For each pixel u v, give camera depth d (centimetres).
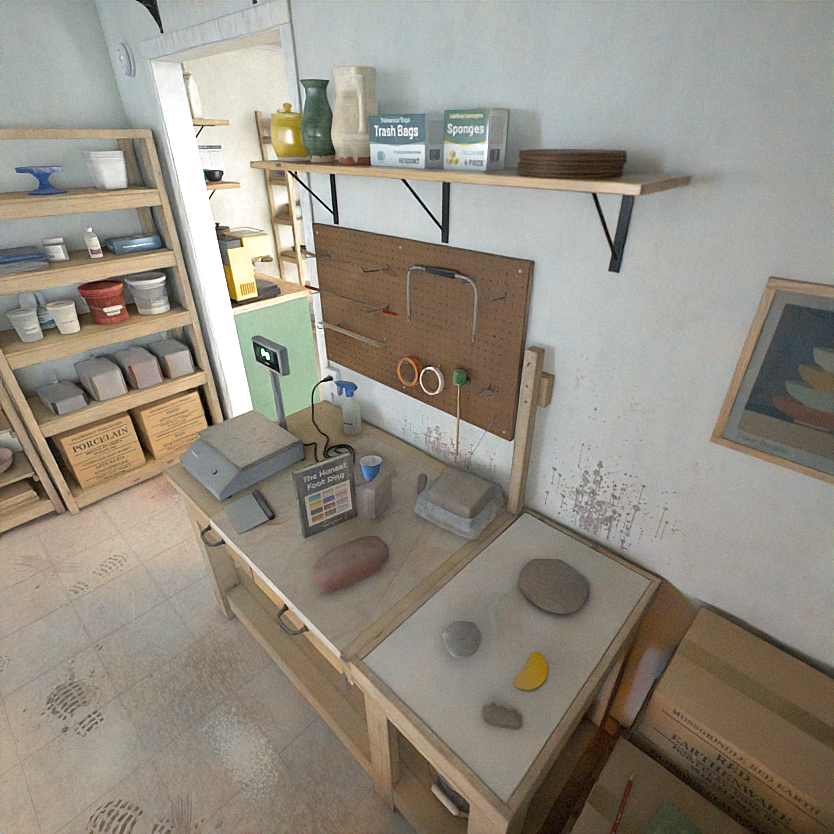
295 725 169.9
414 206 140.3
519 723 95.4
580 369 122.6
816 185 79.5
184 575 228.1
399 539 140.6
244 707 175.3
